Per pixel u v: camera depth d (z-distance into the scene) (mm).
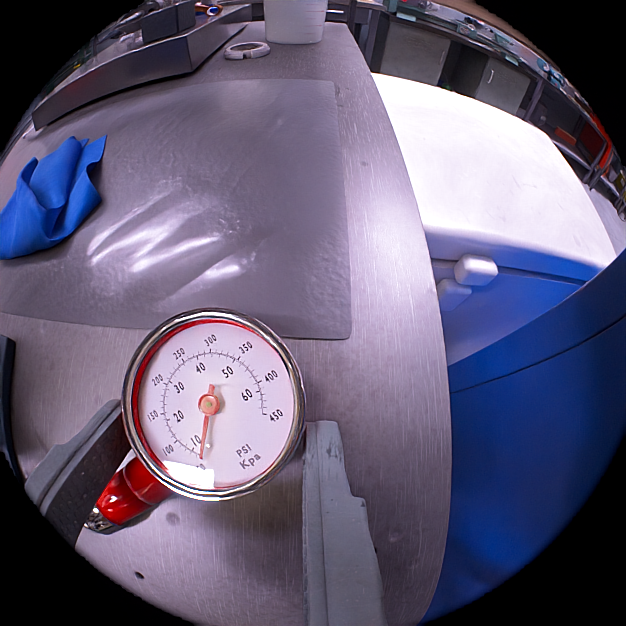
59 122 223
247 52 252
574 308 129
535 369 164
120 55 177
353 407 110
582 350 118
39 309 116
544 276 349
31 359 104
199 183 155
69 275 126
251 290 128
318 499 58
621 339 82
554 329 148
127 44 218
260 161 165
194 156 167
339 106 204
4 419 77
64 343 111
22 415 89
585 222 334
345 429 106
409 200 159
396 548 84
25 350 105
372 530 88
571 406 119
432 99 432
